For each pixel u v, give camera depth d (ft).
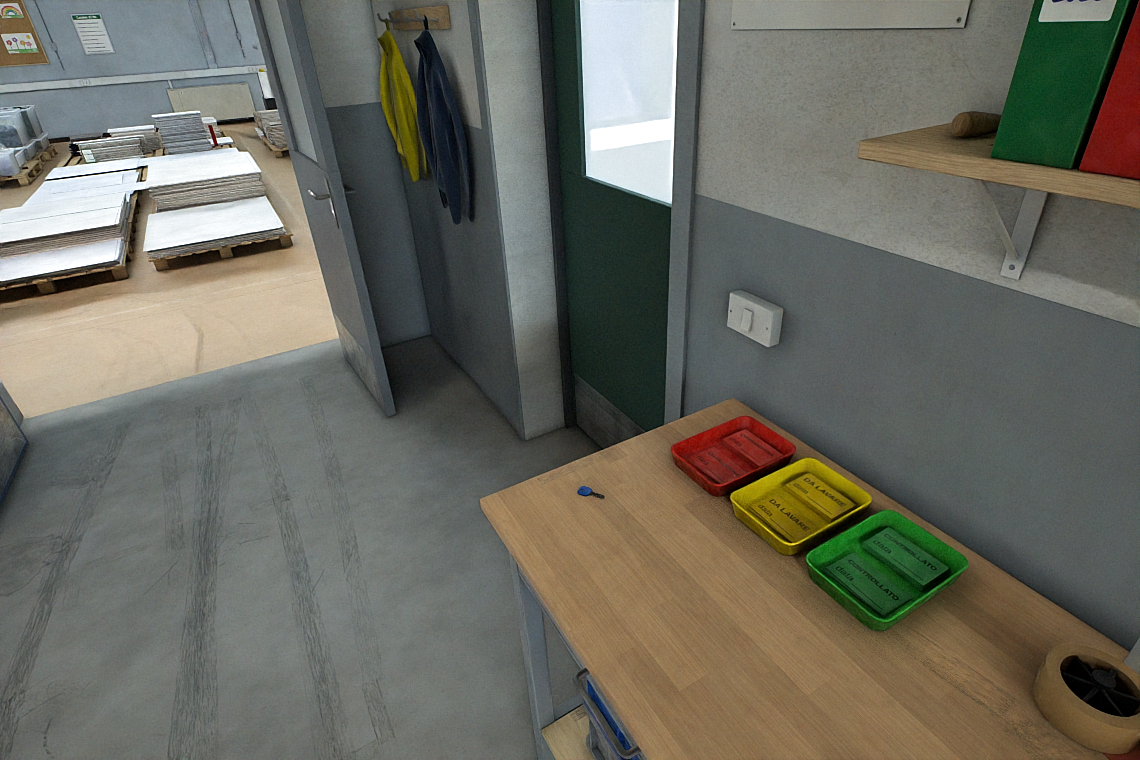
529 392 8.706
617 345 7.424
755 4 3.352
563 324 8.406
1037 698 2.410
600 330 7.689
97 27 36.172
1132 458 2.444
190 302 14.280
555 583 3.044
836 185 3.255
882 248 3.130
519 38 6.602
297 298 14.194
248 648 6.221
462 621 6.383
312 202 9.341
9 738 5.529
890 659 2.614
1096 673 2.308
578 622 2.843
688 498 3.527
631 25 5.589
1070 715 2.268
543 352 8.534
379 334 11.722
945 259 2.866
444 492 8.138
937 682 2.518
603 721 2.690
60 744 5.461
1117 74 1.621
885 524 3.233
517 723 5.437
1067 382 2.567
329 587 6.849
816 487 3.481
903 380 3.243
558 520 3.421
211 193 19.772
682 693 2.527
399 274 11.425
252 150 31.872
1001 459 2.908
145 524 7.867
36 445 9.516
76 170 26.299
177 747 5.391
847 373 3.550
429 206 9.817
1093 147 1.709
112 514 8.061
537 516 3.456
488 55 6.515
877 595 2.872
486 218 7.801
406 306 11.759
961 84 2.590
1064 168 1.783
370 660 6.041
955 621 2.758
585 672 2.898
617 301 7.120
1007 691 2.472
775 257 3.769
